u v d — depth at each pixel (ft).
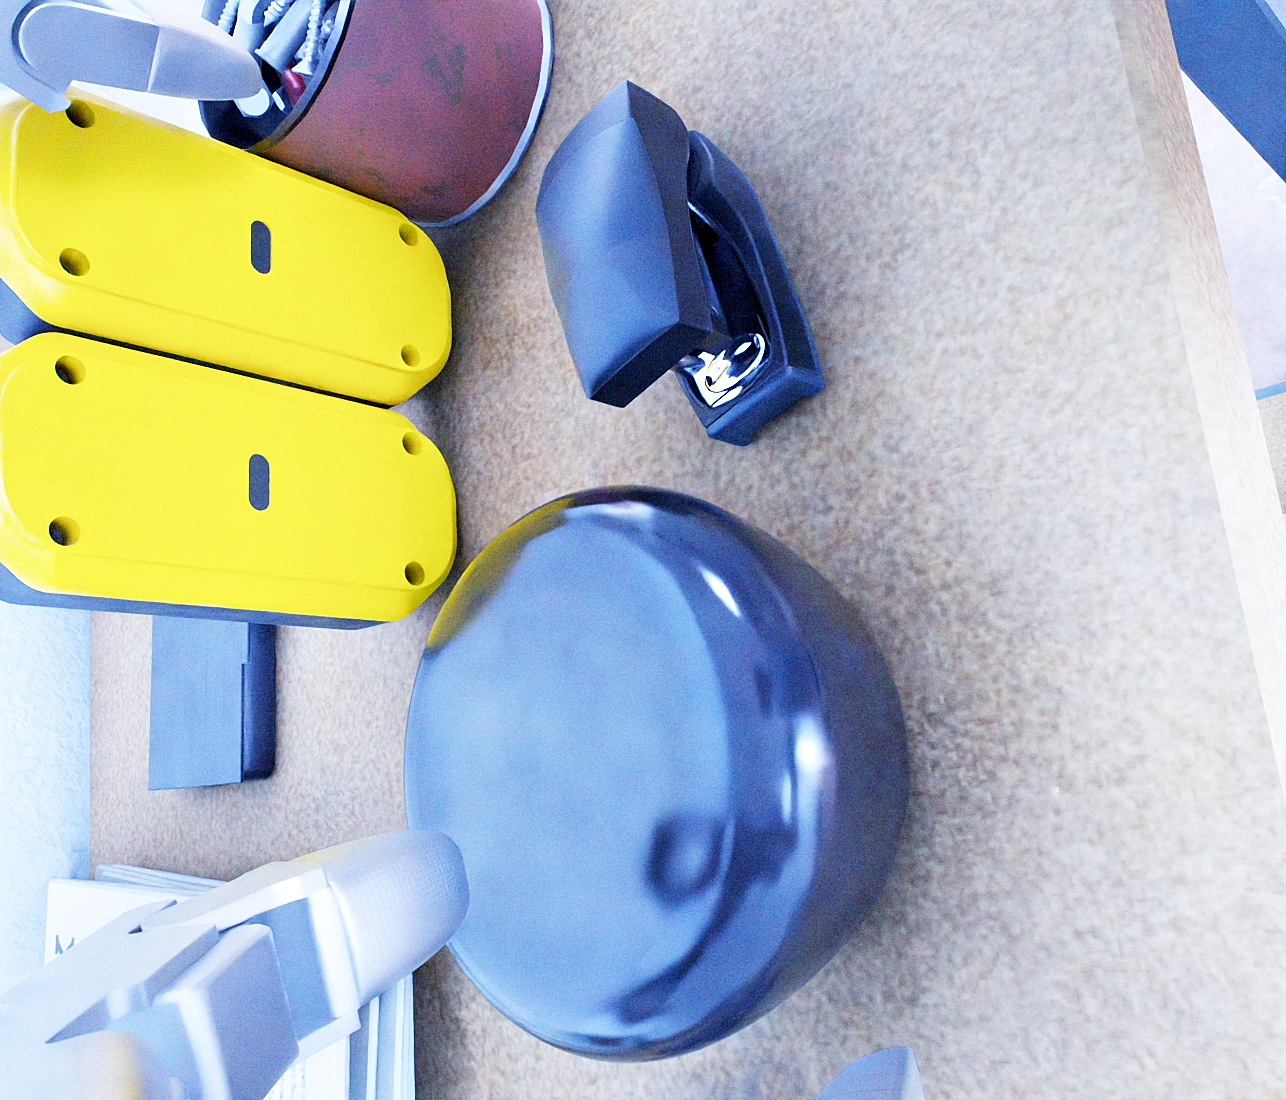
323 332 1.101
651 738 0.722
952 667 0.823
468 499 1.205
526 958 0.777
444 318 1.211
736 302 0.934
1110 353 0.770
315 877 0.594
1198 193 0.807
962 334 0.844
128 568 0.941
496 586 0.835
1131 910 0.726
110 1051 0.395
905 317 0.877
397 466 1.137
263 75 1.252
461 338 1.240
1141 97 0.778
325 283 1.112
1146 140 0.771
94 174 0.965
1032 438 0.801
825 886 0.689
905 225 0.885
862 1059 0.511
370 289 1.149
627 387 0.849
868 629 0.826
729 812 0.680
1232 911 0.688
